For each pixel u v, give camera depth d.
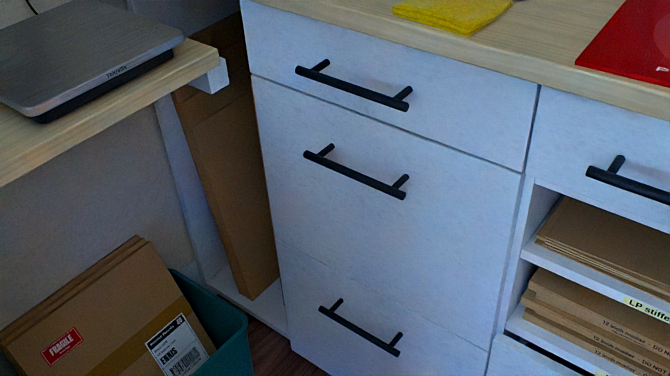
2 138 0.726
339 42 0.784
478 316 0.902
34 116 0.733
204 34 1.211
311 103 0.882
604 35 0.628
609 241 0.785
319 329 1.235
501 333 0.917
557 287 0.849
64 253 1.193
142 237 1.344
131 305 1.265
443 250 0.873
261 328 1.487
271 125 0.970
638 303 0.739
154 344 1.296
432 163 0.796
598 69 0.583
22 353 1.121
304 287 1.182
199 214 1.408
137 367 1.270
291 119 0.930
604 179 0.601
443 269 0.895
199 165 1.271
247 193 1.370
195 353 1.362
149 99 0.816
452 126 0.742
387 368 1.149
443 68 0.705
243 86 1.302
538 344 0.889
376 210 0.919
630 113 0.595
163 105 1.206
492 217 0.780
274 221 1.121
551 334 0.884
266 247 1.458
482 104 0.698
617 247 0.776
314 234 1.060
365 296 1.064
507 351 0.903
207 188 1.303
